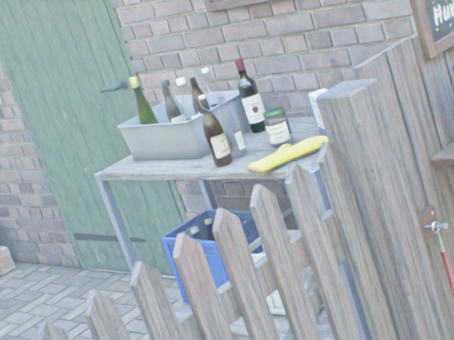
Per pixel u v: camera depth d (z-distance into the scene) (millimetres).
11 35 5390
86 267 5883
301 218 2490
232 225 2335
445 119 2865
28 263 6357
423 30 2764
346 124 2555
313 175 3417
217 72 4407
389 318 2716
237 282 2345
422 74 2796
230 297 2358
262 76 4239
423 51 2790
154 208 5166
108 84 4987
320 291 2557
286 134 3784
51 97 5379
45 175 5760
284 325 4044
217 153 3793
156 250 5314
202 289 2274
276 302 4127
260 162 3607
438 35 2815
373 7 3690
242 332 4105
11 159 5941
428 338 2715
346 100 2521
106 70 4950
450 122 2881
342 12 3798
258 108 4078
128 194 5272
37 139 5653
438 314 2745
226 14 4221
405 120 2746
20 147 5815
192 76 4533
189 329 2274
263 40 4144
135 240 5404
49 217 5923
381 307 2693
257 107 4075
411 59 2762
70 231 5831
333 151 2568
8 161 5973
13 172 5987
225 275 4243
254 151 3872
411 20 3609
